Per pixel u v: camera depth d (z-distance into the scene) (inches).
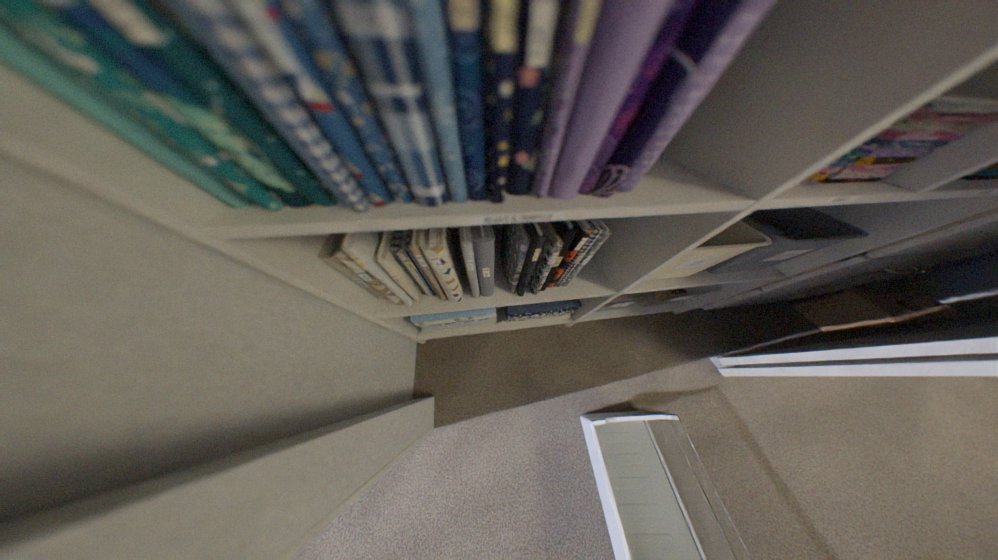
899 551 20.36
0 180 4.99
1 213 4.94
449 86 5.59
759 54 9.35
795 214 21.68
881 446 25.89
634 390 29.42
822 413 28.13
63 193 5.75
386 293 16.83
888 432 26.89
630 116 6.97
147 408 6.58
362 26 4.30
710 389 29.78
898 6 6.41
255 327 10.06
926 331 28.37
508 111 6.08
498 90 5.54
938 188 11.73
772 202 10.38
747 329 36.50
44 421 5.06
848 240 19.56
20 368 4.89
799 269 22.77
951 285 36.40
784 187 9.40
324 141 6.41
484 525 20.76
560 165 8.37
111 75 4.66
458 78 5.50
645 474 23.27
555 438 25.55
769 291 27.48
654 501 21.89
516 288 21.04
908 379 31.47
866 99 7.12
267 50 4.82
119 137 6.05
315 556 19.24
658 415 22.24
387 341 23.37
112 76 4.67
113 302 6.27
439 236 12.55
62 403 5.30
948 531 21.32
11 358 4.81
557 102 6.35
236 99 5.37
